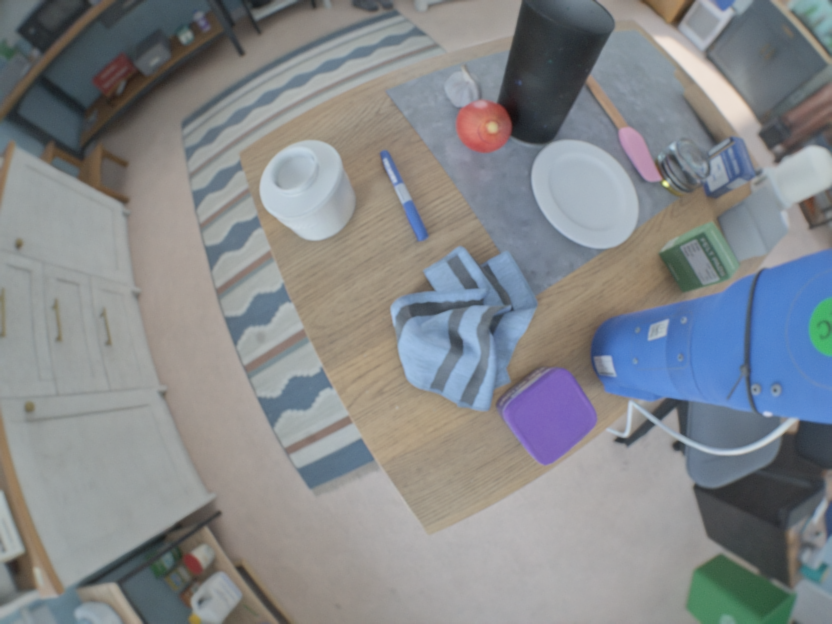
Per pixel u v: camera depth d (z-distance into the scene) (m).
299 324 1.101
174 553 0.760
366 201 0.380
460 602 0.905
